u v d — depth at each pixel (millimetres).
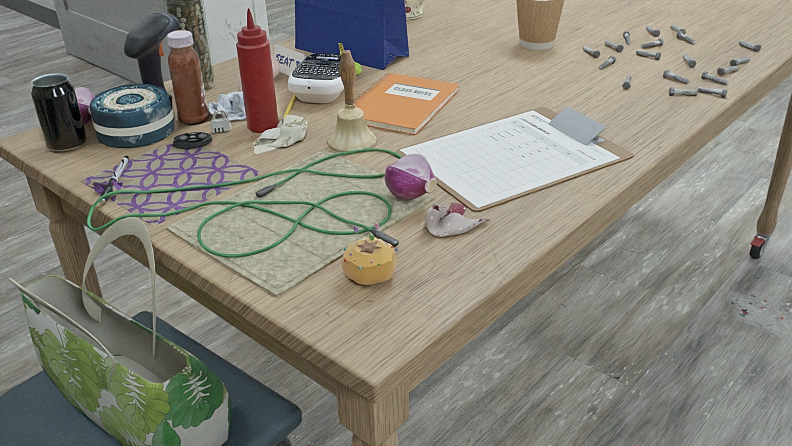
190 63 1322
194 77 1337
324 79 1423
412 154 1141
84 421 1188
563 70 1565
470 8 1913
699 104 1417
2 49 3933
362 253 960
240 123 1382
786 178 2165
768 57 1606
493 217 1106
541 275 1172
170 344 1046
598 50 1615
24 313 2149
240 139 1328
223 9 3149
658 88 1481
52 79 1285
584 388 1872
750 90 1478
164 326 1373
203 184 1198
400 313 930
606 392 1860
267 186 1165
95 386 1077
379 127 1357
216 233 1076
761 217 2253
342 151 1282
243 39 1261
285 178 1204
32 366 1969
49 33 4128
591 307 2129
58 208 1374
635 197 1355
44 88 1236
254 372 1938
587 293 2182
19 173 2829
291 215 1112
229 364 1291
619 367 1931
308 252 1034
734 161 2814
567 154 1253
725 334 2027
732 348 1982
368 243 975
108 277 2283
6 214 2590
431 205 1136
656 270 2267
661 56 1621
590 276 2248
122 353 1304
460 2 1956
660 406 1819
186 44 1308
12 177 2804
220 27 3169
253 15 3273
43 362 1171
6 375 1943
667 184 2683
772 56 1610
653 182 1397
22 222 2547
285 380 1912
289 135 1314
